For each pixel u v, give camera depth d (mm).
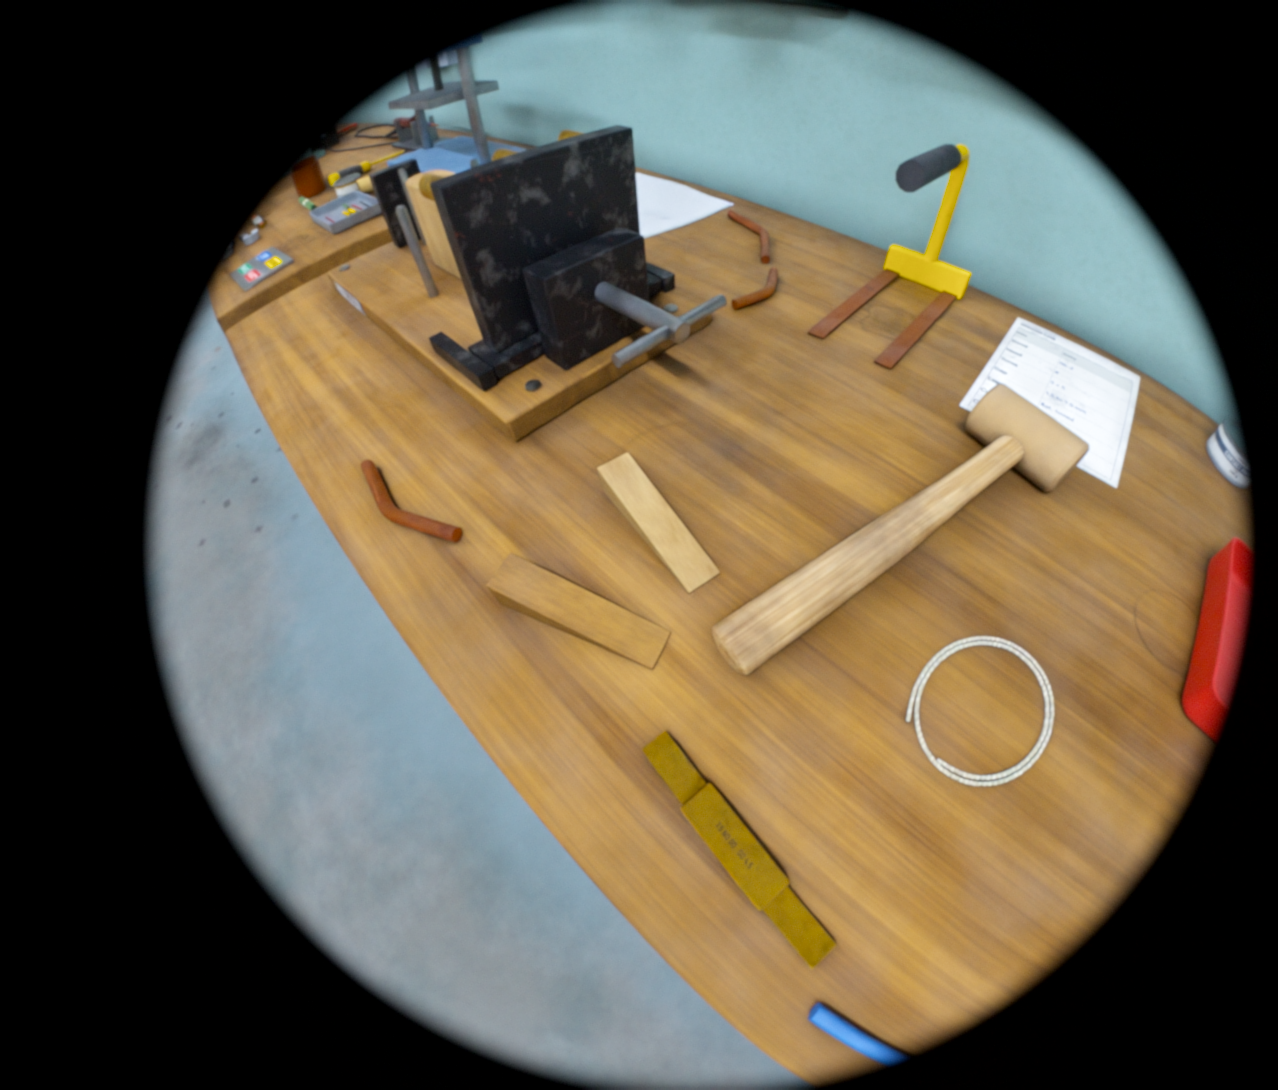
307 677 1129
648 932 207
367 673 1142
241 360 471
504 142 938
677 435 390
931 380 435
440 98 667
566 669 279
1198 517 348
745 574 316
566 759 251
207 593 1258
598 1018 768
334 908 840
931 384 431
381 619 1227
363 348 468
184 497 1477
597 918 870
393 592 307
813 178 600
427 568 318
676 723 263
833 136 545
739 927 208
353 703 1098
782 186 637
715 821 227
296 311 524
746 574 316
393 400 418
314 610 1237
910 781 245
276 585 1279
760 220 636
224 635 1184
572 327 376
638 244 374
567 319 368
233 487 1498
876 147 520
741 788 244
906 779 245
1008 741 255
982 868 219
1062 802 235
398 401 417
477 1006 764
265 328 507
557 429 394
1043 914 204
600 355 412
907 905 212
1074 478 368
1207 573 312
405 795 986
